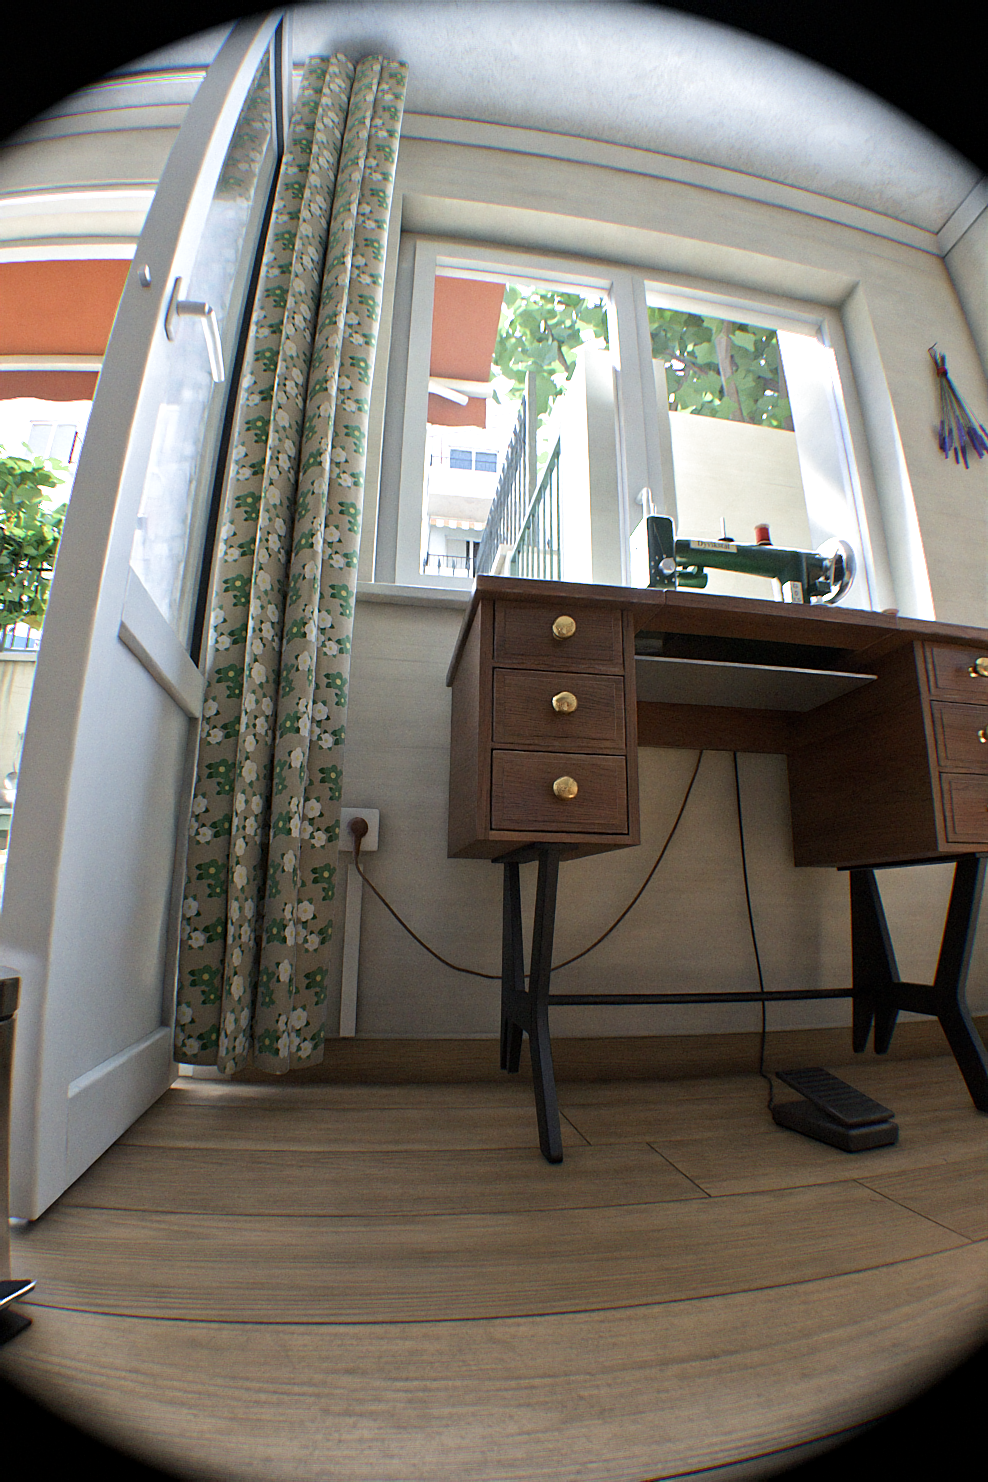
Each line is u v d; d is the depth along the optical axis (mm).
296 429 1191
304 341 1226
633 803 902
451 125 1662
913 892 1400
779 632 1021
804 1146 841
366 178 1335
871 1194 673
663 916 1314
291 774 1035
